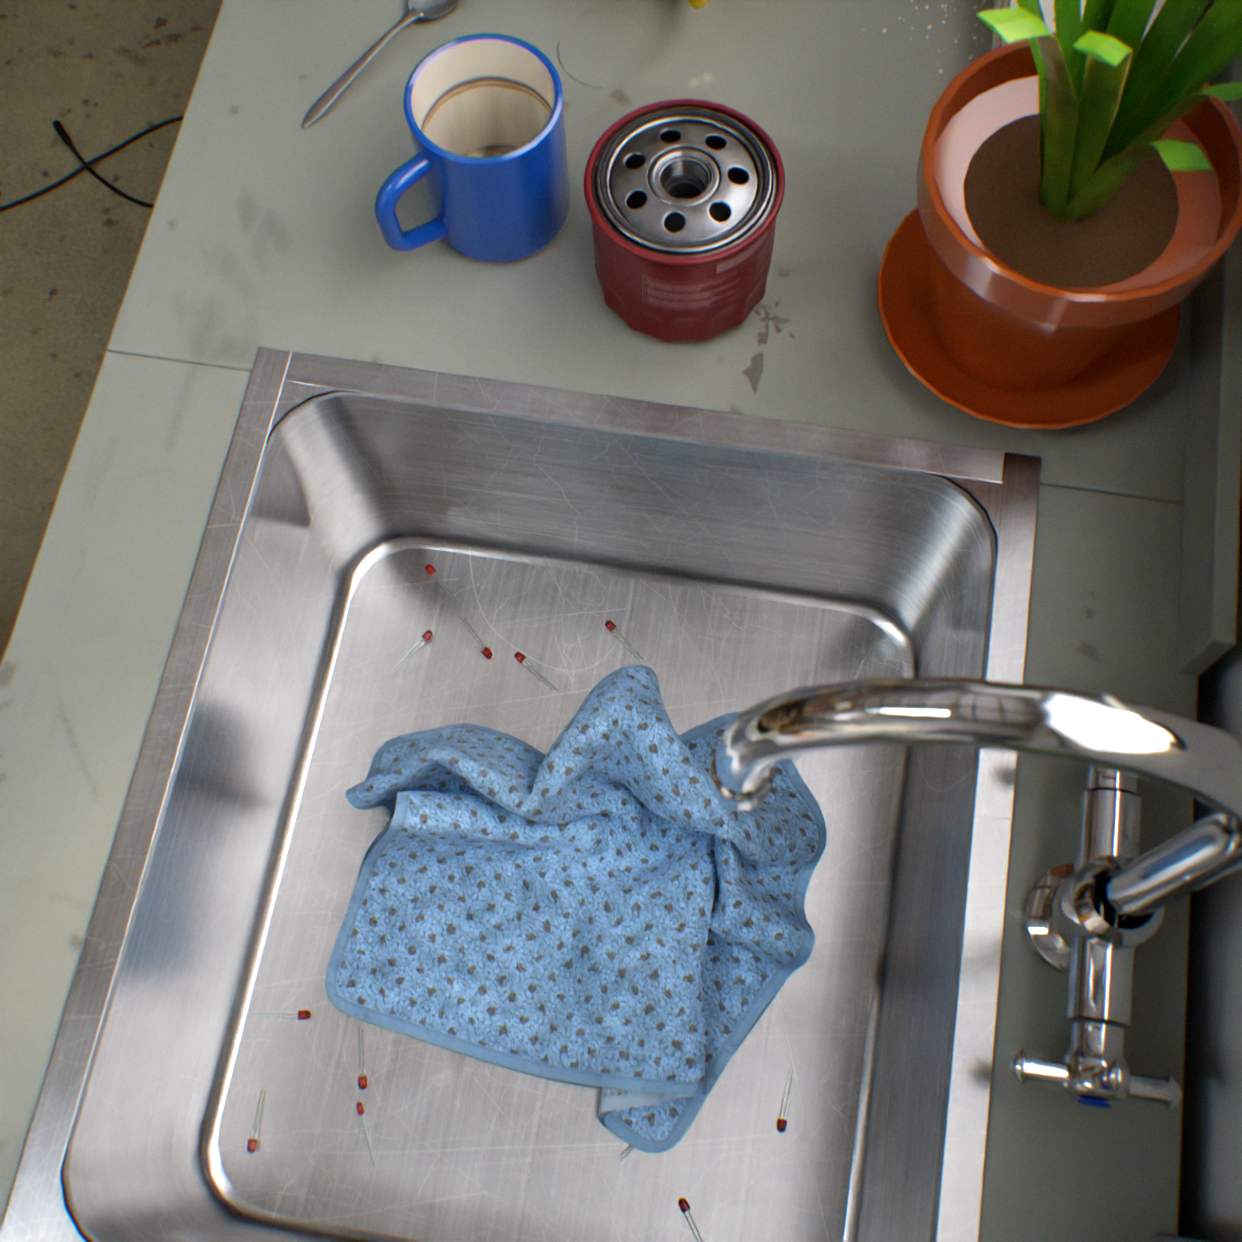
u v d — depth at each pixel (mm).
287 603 832
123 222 1910
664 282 730
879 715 427
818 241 812
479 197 752
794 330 793
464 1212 797
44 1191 648
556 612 917
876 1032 820
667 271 721
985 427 769
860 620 910
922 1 869
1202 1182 667
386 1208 799
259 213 829
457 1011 829
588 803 843
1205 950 709
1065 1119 649
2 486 1780
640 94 851
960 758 734
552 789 810
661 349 791
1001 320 690
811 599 914
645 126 740
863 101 844
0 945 689
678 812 811
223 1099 821
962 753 731
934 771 791
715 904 826
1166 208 684
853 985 833
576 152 838
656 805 820
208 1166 806
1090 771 660
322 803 879
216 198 834
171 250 822
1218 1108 661
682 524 856
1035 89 707
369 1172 805
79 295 1873
